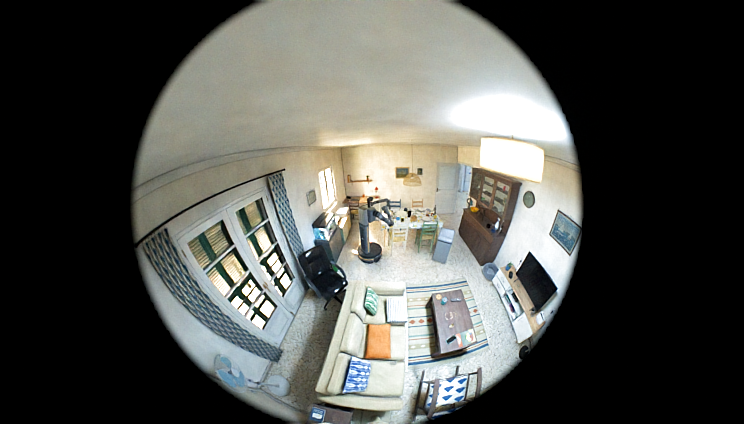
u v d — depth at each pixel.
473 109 0.414
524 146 0.291
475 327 1.098
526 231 1.214
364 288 1.699
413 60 0.188
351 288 1.692
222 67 0.081
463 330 0.957
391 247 3.185
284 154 1.925
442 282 2.216
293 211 2.213
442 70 0.201
